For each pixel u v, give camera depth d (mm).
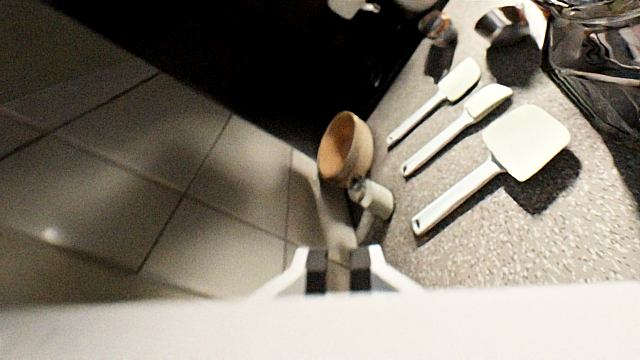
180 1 607
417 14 586
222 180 251
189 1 653
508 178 229
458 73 363
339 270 257
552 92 249
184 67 379
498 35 308
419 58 486
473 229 223
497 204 222
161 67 341
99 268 144
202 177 238
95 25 320
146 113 256
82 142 192
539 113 234
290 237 250
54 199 154
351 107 625
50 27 271
